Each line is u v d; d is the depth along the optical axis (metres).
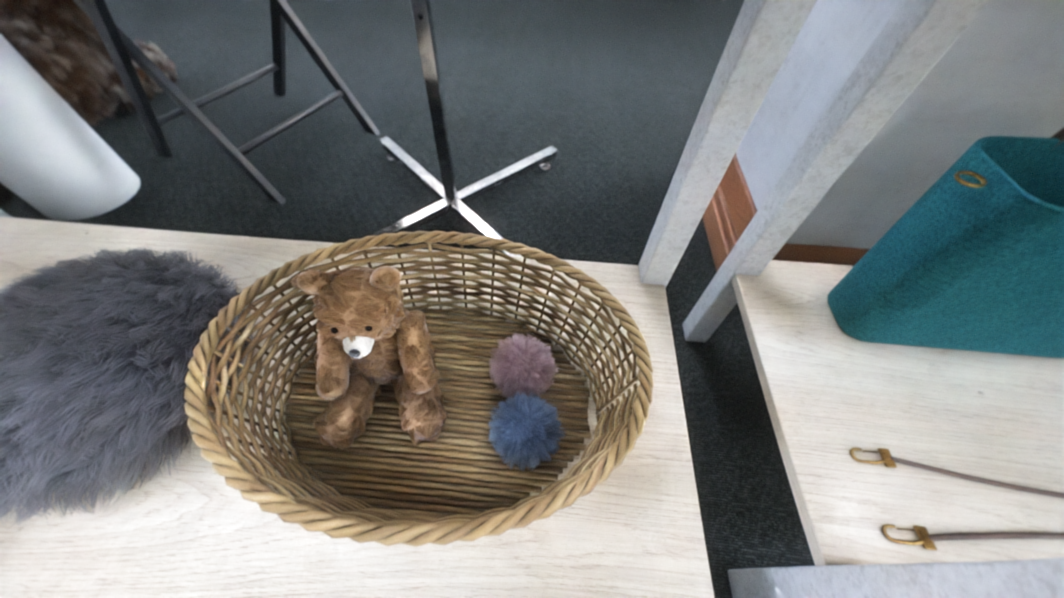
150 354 0.447
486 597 0.394
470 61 1.538
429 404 0.450
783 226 0.551
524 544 0.420
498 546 0.419
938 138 0.577
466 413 0.498
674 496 0.448
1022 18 0.462
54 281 0.508
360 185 1.099
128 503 0.443
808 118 0.680
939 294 0.462
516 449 0.431
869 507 0.445
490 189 1.042
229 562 0.411
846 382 0.531
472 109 1.334
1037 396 0.524
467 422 0.491
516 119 1.300
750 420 0.722
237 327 0.435
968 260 0.421
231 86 1.174
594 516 0.436
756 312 0.595
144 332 0.457
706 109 0.418
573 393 0.511
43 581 0.404
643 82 1.452
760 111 0.835
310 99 1.363
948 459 0.476
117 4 1.782
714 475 0.667
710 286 0.720
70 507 0.437
